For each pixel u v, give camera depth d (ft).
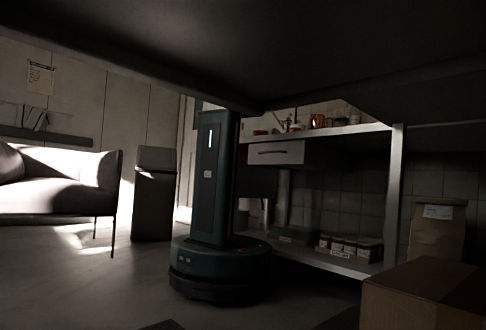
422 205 4.251
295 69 1.136
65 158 6.773
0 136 8.152
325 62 1.053
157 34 0.938
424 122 3.181
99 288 4.273
